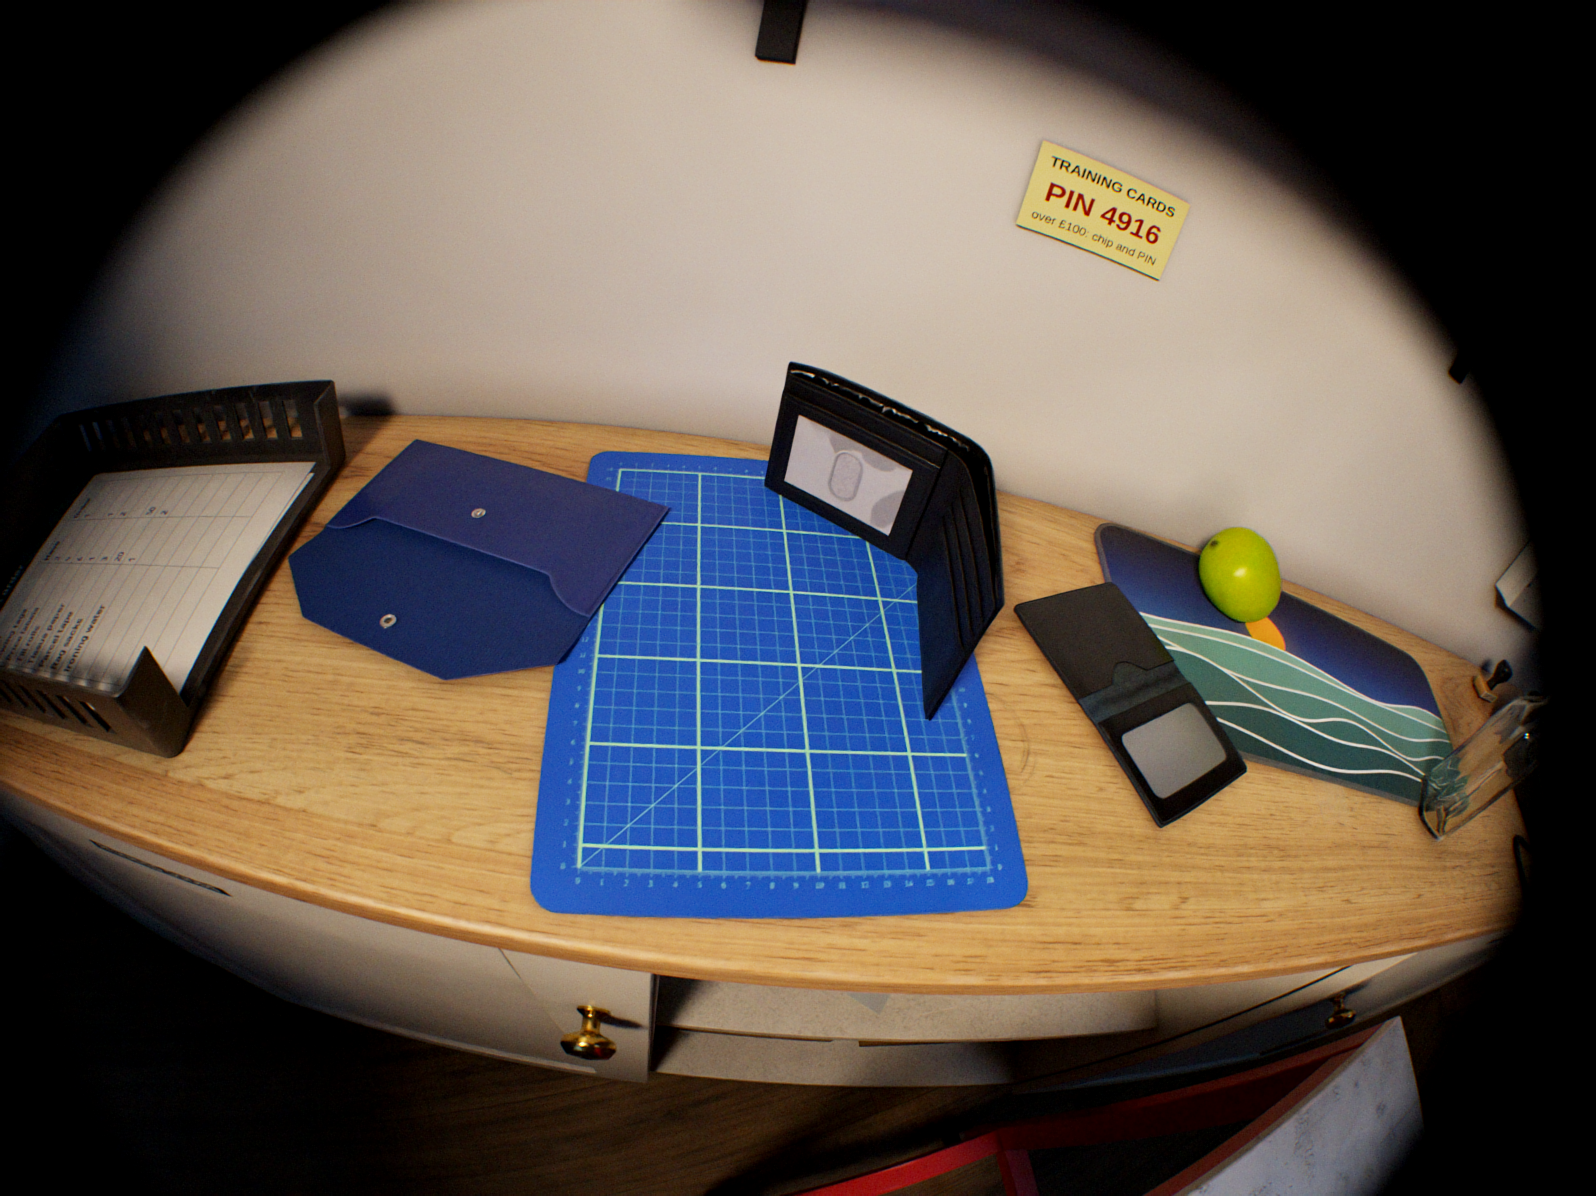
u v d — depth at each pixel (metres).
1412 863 0.351
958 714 0.359
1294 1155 0.259
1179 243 0.301
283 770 0.292
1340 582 0.499
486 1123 0.935
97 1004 0.841
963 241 0.335
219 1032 0.902
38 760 0.258
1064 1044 0.879
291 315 0.373
